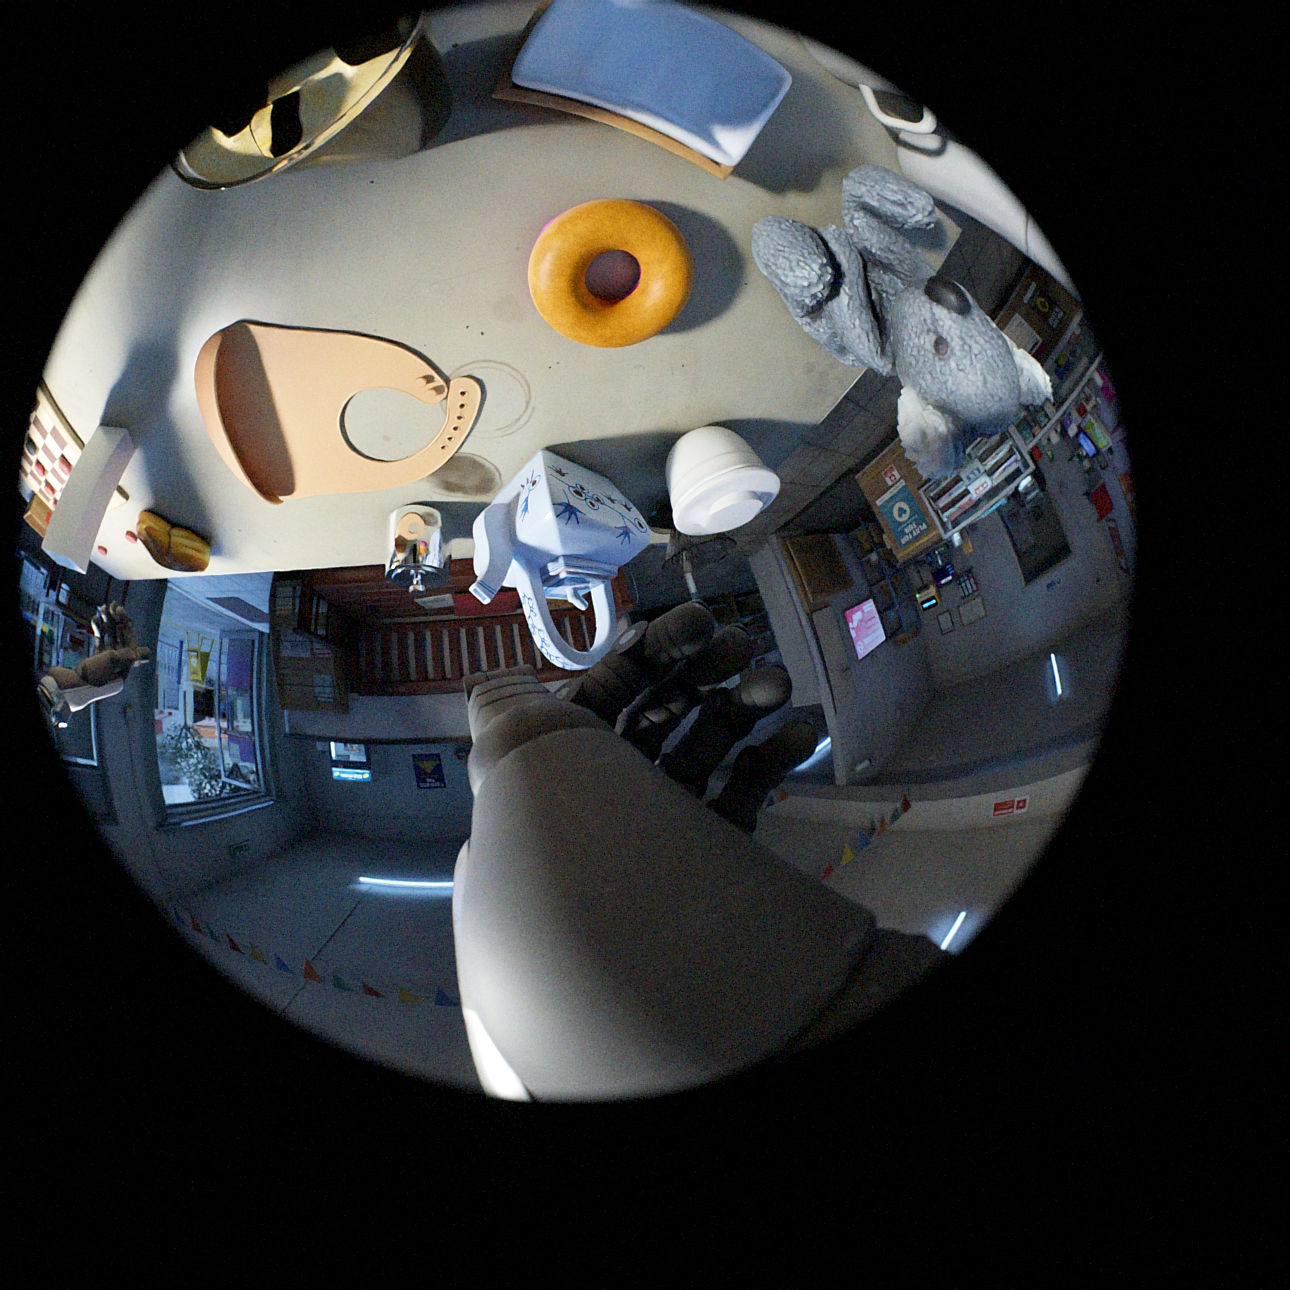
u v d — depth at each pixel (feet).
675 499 0.977
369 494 0.985
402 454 0.871
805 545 9.081
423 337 0.567
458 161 0.237
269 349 0.409
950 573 3.712
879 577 10.010
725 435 0.898
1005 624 4.547
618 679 0.365
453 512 1.205
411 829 9.113
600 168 0.294
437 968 1.875
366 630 5.710
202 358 0.291
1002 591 4.919
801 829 5.345
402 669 5.578
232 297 0.250
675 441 1.075
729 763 13.524
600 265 0.498
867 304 0.369
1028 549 5.791
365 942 1.986
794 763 0.266
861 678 7.299
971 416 0.231
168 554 0.623
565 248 0.382
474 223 0.366
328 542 1.167
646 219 0.341
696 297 0.581
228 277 0.205
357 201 0.238
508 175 0.288
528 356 0.687
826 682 7.016
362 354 0.540
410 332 0.545
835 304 0.417
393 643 5.961
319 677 4.842
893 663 7.944
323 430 0.679
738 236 0.421
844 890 2.118
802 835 5.027
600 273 0.516
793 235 0.322
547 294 0.463
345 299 0.413
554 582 0.924
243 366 0.400
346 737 4.690
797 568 8.532
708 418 0.986
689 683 0.392
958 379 0.220
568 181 0.317
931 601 4.201
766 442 1.146
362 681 5.378
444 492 1.085
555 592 1.003
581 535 0.858
